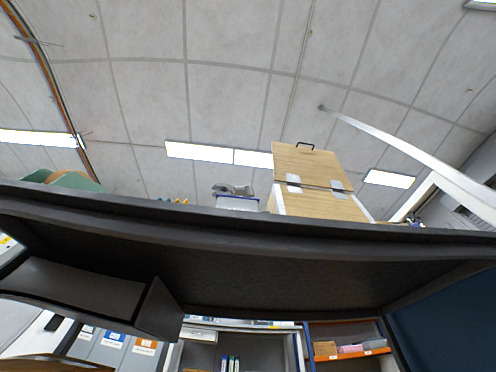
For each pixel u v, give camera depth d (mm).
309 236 345
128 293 378
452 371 468
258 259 416
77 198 297
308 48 1695
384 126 2209
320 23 1525
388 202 3186
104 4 1387
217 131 2387
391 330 701
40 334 1038
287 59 1782
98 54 1706
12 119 2188
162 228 312
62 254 497
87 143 2523
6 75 1783
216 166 2778
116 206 306
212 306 747
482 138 2142
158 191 3188
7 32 1515
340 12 1436
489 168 1956
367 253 322
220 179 2951
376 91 1923
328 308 745
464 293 476
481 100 1798
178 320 612
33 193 295
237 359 1475
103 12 1432
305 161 713
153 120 2289
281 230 334
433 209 3034
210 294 622
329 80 1897
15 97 1967
